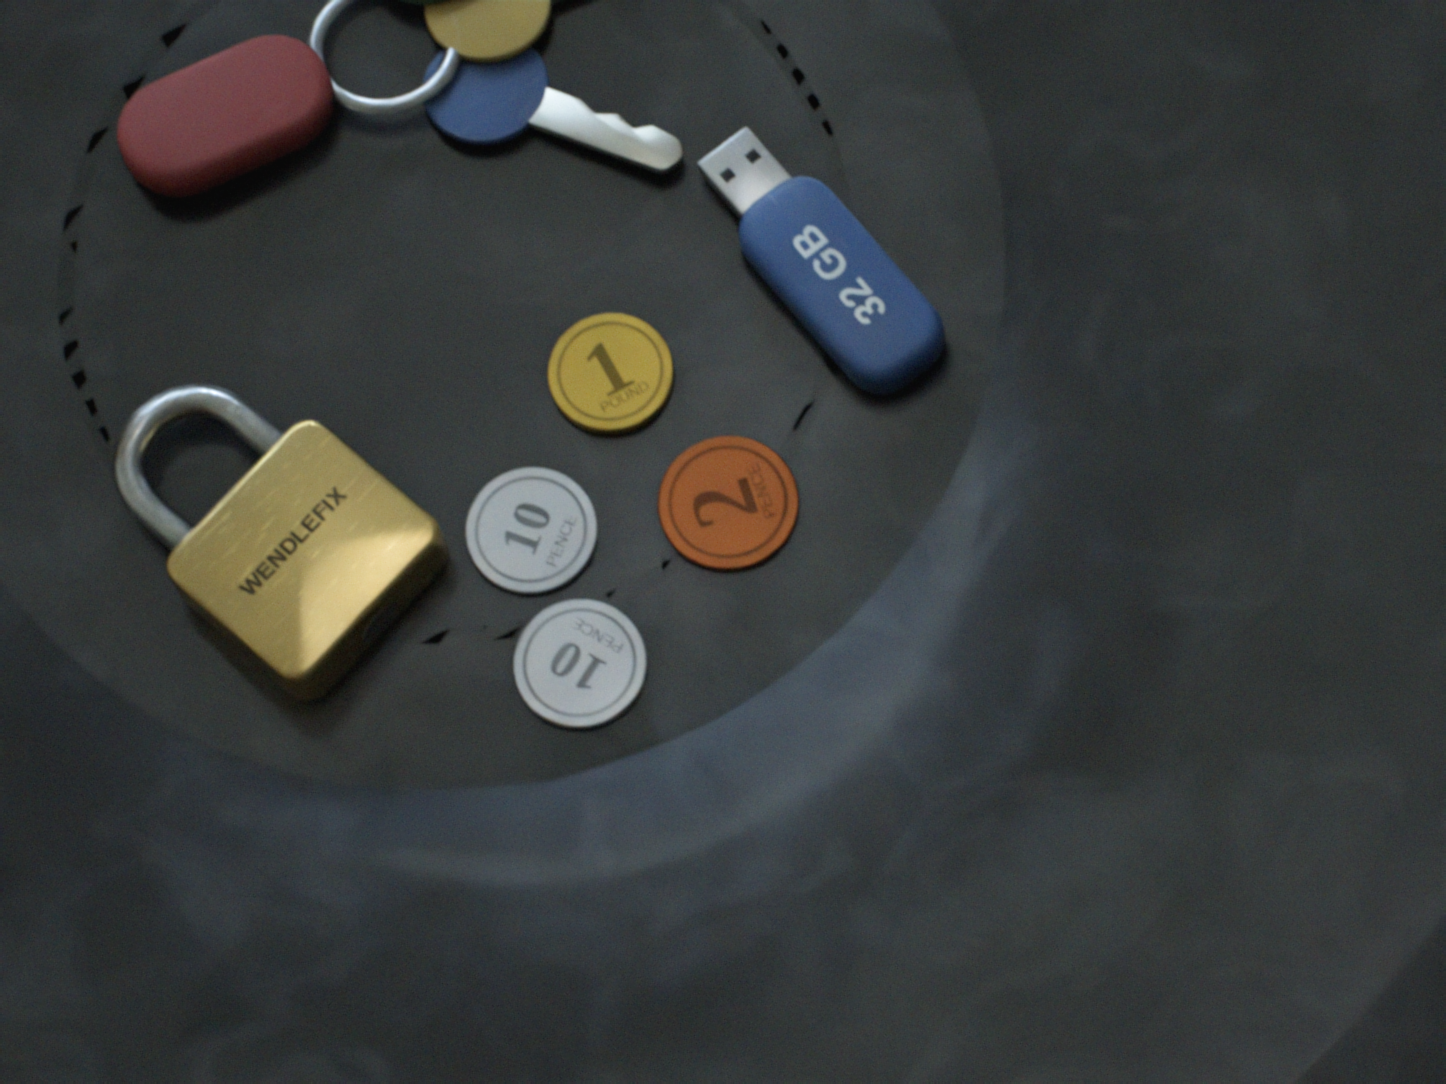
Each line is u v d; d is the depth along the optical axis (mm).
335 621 763
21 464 792
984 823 744
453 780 767
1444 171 767
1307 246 772
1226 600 751
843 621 772
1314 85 780
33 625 781
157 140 799
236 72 804
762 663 771
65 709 773
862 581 774
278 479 772
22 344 800
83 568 785
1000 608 764
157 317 800
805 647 771
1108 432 772
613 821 759
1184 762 740
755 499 779
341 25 816
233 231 804
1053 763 747
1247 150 781
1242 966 718
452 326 795
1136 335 778
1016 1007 724
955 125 801
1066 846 738
